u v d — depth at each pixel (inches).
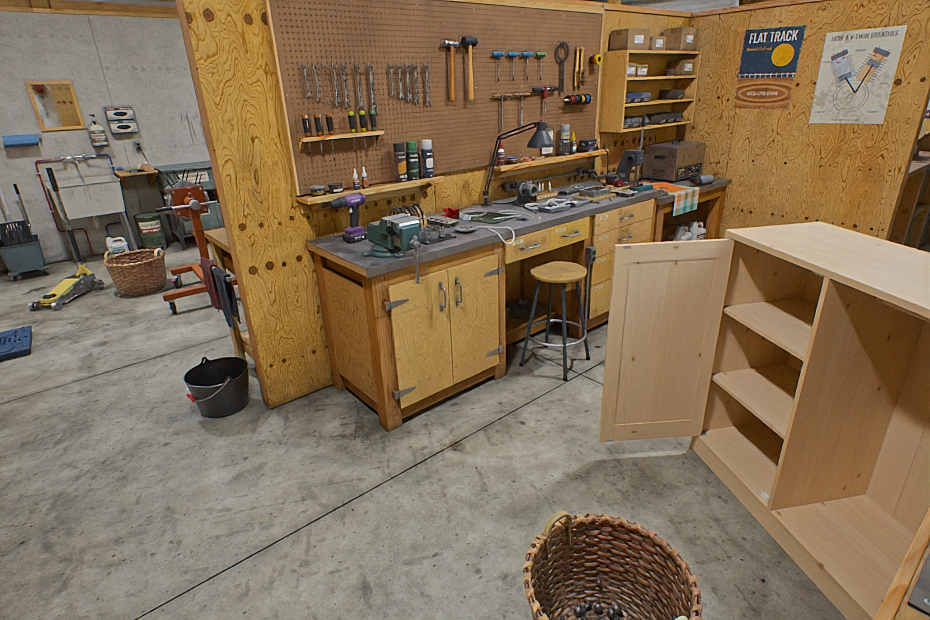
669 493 86.54
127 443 104.53
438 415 109.55
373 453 98.86
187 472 95.78
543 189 139.24
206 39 86.67
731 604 67.95
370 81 105.30
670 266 81.02
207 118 90.29
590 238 130.28
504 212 125.47
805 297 87.37
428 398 109.31
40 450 103.45
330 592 71.72
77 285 182.48
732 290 84.79
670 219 197.96
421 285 98.53
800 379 69.04
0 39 194.71
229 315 111.18
